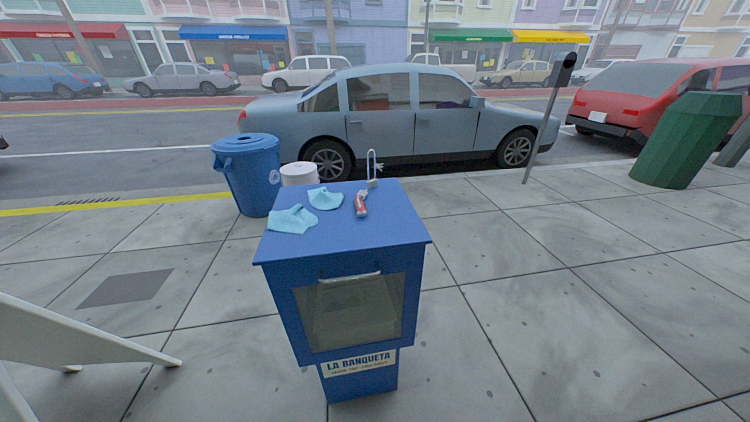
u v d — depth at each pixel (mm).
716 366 1278
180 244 2147
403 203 751
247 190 2303
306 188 842
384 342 825
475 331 1448
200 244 2145
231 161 2137
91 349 1015
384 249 584
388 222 663
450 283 1759
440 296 1663
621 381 1220
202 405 1142
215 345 1382
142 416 1107
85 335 893
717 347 1362
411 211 711
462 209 2630
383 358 1007
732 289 1704
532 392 1181
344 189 834
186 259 1983
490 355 1330
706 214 2527
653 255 2004
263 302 1627
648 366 1279
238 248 2097
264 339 1411
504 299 1640
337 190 828
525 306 1593
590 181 3221
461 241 2166
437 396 1168
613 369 1267
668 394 1172
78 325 851
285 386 1207
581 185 3120
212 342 1397
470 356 1326
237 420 1093
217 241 2189
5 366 1291
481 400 1154
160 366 1288
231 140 2234
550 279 1788
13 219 2497
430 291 1699
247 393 1182
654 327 1465
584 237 2208
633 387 1197
